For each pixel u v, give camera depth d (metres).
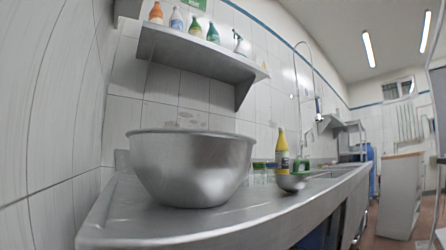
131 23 0.752
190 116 0.921
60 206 0.166
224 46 1.117
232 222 0.189
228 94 1.089
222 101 1.055
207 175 0.245
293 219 0.242
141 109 0.768
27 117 0.081
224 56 0.789
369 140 2.929
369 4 1.222
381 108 2.641
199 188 0.251
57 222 0.144
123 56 0.725
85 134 0.350
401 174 1.033
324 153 1.961
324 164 1.785
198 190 0.253
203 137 0.238
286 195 0.381
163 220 0.203
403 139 2.017
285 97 1.481
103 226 0.132
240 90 1.066
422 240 0.493
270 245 0.205
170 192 0.252
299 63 1.776
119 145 0.688
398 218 0.950
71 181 0.235
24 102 0.073
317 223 0.300
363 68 2.672
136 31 0.770
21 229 0.051
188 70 0.924
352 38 1.987
